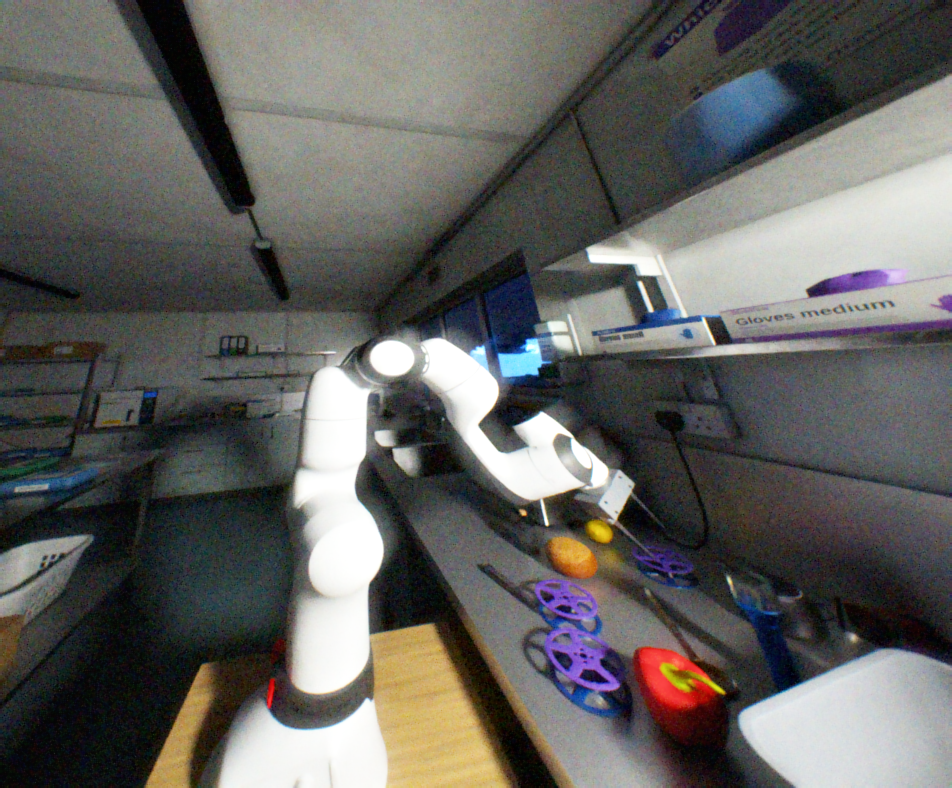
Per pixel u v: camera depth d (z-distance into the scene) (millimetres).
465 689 463
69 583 1504
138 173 1341
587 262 759
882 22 484
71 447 3056
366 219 1829
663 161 792
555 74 967
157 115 1053
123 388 3522
